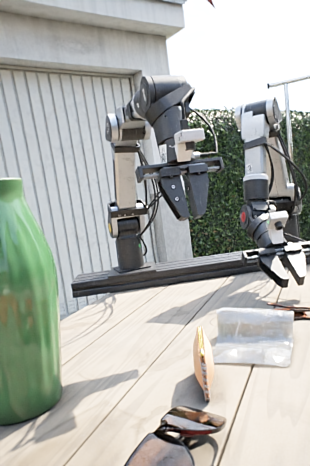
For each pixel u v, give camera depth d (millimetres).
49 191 3288
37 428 483
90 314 904
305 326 682
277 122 970
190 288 1018
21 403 494
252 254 842
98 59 3320
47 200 3294
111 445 430
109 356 658
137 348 676
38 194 3241
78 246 3453
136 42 3509
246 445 403
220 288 981
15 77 3127
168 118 665
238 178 4321
